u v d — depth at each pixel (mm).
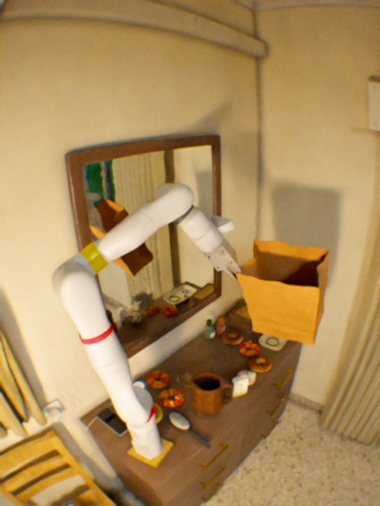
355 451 1524
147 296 1182
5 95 563
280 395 1612
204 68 1086
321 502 1220
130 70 838
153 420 833
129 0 650
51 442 849
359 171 1259
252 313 1059
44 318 857
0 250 694
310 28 1073
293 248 943
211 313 1620
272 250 1002
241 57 1242
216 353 1424
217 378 1069
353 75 1067
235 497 1356
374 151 1168
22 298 781
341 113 1199
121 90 843
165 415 1085
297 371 1953
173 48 931
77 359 996
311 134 1349
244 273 954
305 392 1966
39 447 816
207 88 1138
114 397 709
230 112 1299
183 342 1489
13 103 592
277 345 1440
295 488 1361
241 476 1501
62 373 952
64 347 941
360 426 1544
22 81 584
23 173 691
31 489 779
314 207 1495
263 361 1333
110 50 750
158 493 836
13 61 534
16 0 397
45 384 898
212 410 1027
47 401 914
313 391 1913
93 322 607
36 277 807
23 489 832
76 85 718
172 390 1181
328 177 1381
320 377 1834
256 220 1739
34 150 695
